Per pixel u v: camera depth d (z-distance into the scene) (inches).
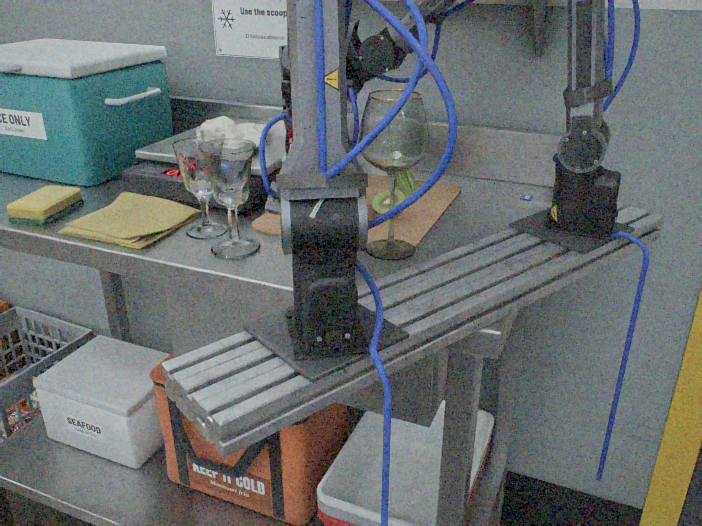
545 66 47.10
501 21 47.07
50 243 40.52
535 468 61.69
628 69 35.93
